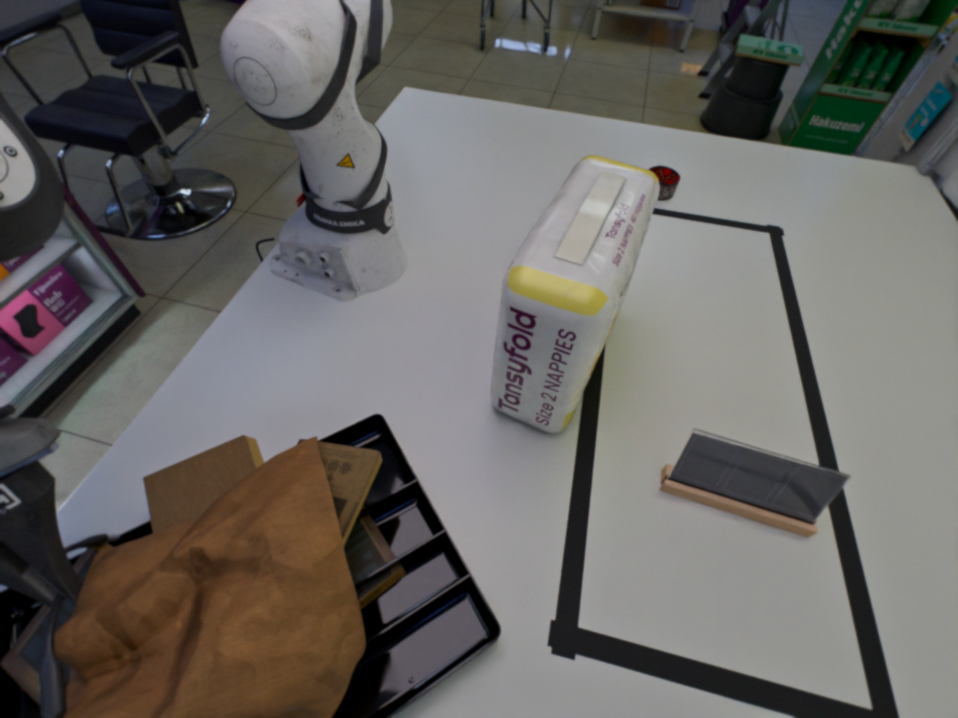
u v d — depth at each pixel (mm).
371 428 587
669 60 3557
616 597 491
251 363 655
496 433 603
